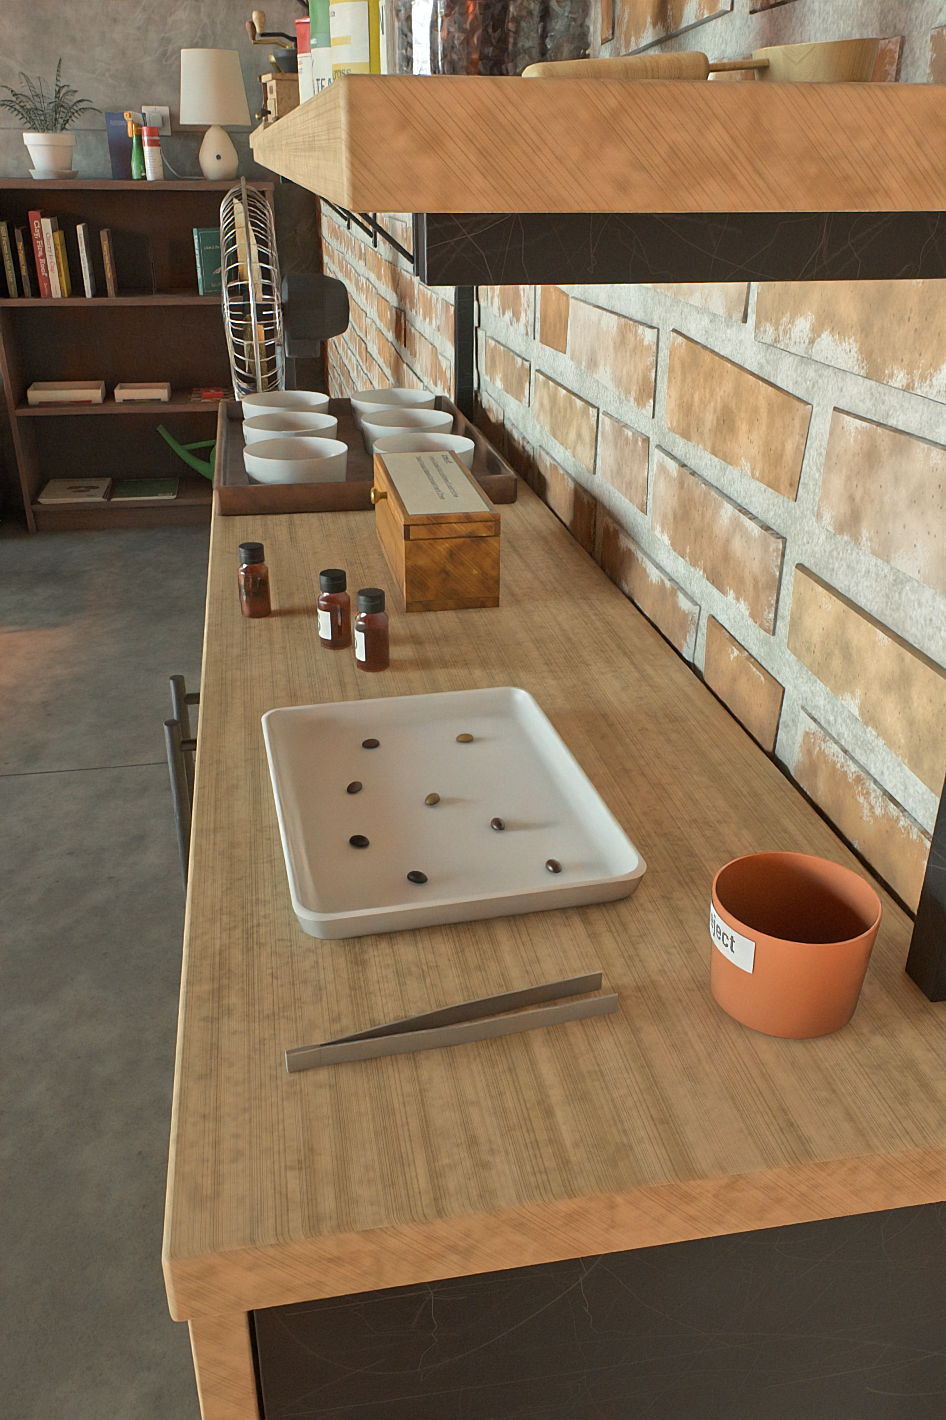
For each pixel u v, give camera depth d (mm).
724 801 574
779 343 576
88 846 2204
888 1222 394
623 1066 407
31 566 3685
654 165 236
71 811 2321
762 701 627
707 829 550
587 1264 375
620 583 864
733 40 613
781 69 353
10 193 3814
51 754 2539
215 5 3705
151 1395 1236
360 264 2611
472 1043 417
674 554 757
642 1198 361
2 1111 1597
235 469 1145
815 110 237
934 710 462
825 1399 431
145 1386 1245
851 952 401
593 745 628
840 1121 385
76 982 1844
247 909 489
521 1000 433
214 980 447
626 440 828
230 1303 347
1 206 3825
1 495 4073
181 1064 406
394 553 848
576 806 558
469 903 471
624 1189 359
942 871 423
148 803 2351
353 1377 378
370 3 724
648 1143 375
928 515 459
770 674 622
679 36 685
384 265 2172
